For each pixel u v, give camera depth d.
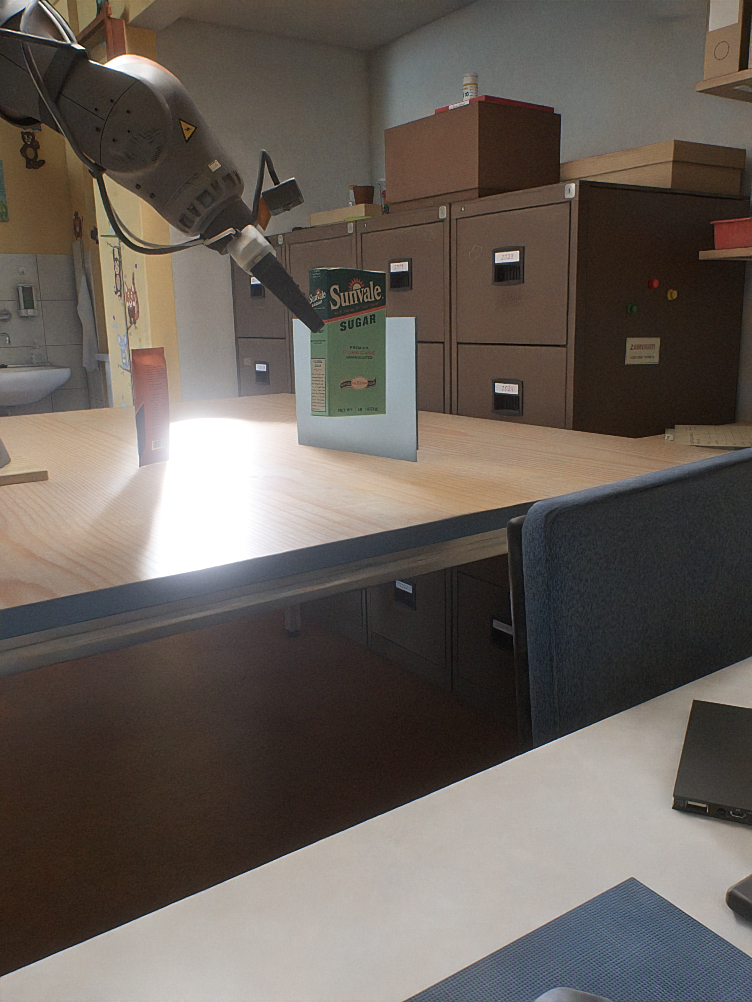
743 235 1.857
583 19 2.464
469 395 2.137
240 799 1.890
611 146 2.449
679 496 0.803
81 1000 0.402
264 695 2.402
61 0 4.373
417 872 0.487
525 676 0.745
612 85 2.416
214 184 0.943
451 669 2.370
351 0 2.763
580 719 0.722
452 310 2.141
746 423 2.109
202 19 2.907
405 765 2.015
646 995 0.393
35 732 2.219
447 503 1.117
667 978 0.402
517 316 1.956
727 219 2.061
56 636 0.793
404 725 2.209
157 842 1.743
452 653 2.362
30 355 4.750
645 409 2.005
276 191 0.969
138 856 1.699
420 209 2.186
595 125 2.484
